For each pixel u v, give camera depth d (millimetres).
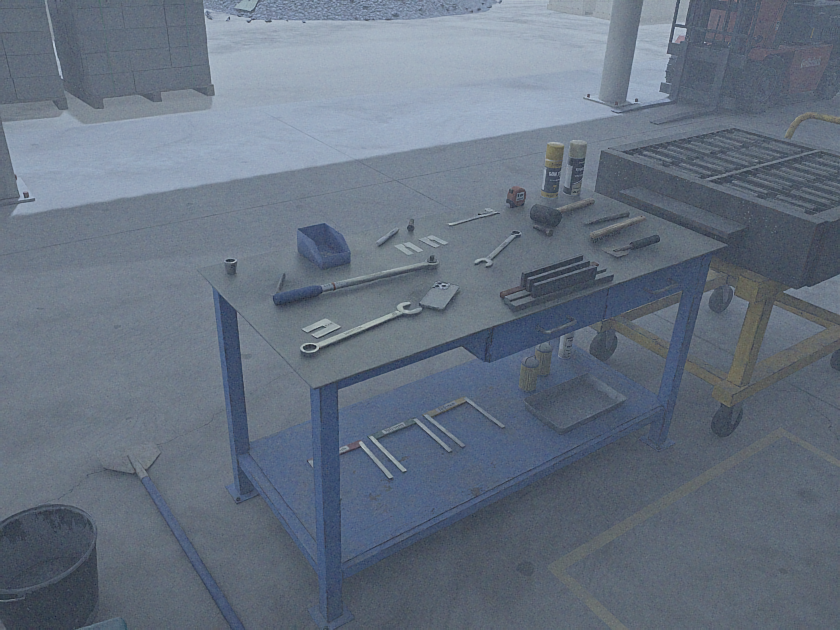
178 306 3656
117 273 3949
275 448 2453
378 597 2164
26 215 4603
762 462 2770
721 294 3722
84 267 3997
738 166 2832
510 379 2866
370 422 2594
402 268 2136
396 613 2118
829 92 8432
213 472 2608
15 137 6034
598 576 2263
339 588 2037
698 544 2395
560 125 7048
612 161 2925
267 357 3277
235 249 4276
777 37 7371
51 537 2098
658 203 2681
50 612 1897
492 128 6862
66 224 4503
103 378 3090
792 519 2513
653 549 2369
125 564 2238
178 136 6245
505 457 2456
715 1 7658
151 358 3236
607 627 2104
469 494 2294
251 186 5227
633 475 2677
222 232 4487
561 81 8884
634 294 2290
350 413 2636
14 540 2041
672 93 8015
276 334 1829
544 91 8357
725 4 7578
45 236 4335
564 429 2554
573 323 2089
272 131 6493
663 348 3013
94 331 3418
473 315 1952
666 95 8395
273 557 2281
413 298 2025
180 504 2466
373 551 2083
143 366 3179
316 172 5553
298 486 2297
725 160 2920
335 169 5633
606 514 2498
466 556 2313
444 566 2274
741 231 2493
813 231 2337
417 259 2250
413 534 2146
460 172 5682
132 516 2411
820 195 2591
